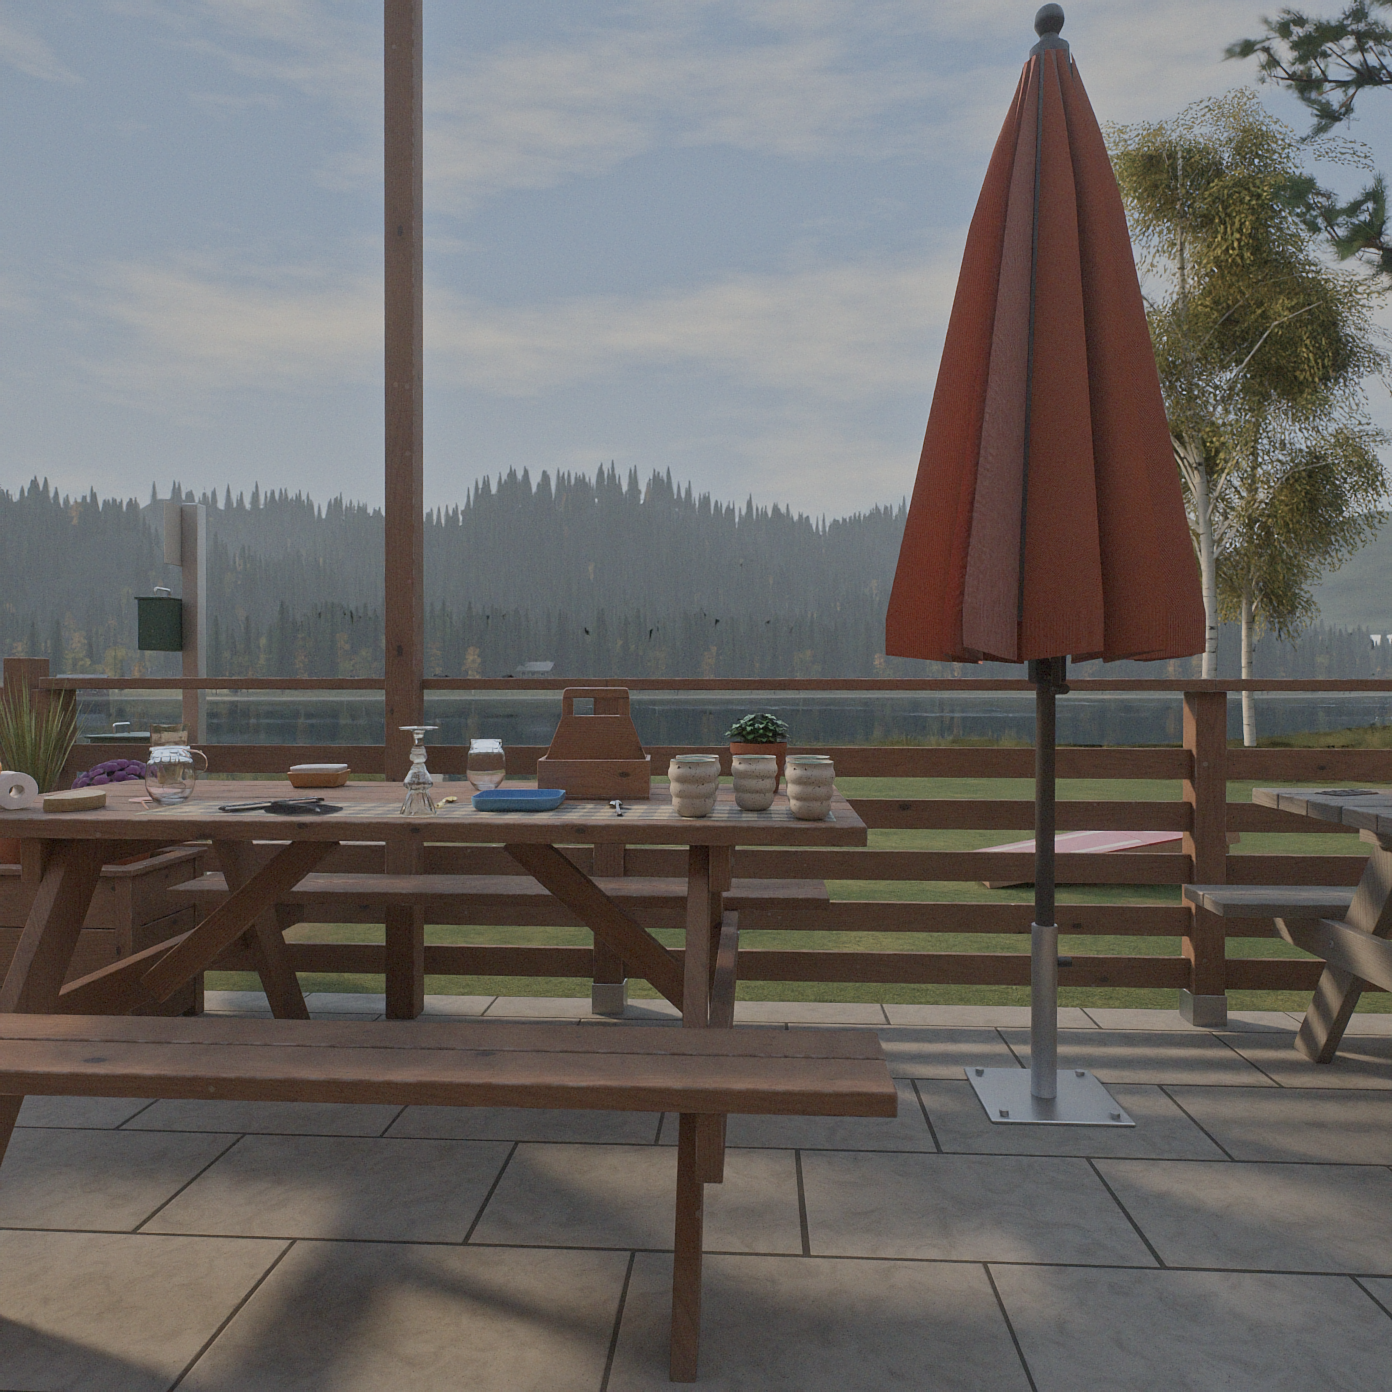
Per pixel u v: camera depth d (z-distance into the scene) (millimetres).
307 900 2731
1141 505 2117
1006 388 2233
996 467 2195
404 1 2969
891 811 3031
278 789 2369
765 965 3058
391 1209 1914
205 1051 1530
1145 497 2113
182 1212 1902
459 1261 1742
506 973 3105
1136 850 4912
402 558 2987
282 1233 1830
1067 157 2281
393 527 2988
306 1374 1456
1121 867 2994
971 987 3330
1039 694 2419
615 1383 1439
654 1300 1633
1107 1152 2153
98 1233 1831
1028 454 2275
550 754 2236
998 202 2437
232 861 2492
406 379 2981
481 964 3109
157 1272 1708
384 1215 1893
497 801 1943
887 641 2504
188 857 2974
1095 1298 1640
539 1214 1898
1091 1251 1776
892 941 3928
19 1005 1769
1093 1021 2996
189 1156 2128
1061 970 3007
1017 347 2275
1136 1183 2020
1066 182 2275
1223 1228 1852
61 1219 1877
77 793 2001
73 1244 1793
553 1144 2188
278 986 2730
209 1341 1530
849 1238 1817
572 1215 1894
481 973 3110
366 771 3124
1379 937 2388
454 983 3366
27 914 2739
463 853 3109
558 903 2691
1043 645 2203
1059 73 2349
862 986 3339
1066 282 2246
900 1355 1499
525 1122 2296
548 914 3096
